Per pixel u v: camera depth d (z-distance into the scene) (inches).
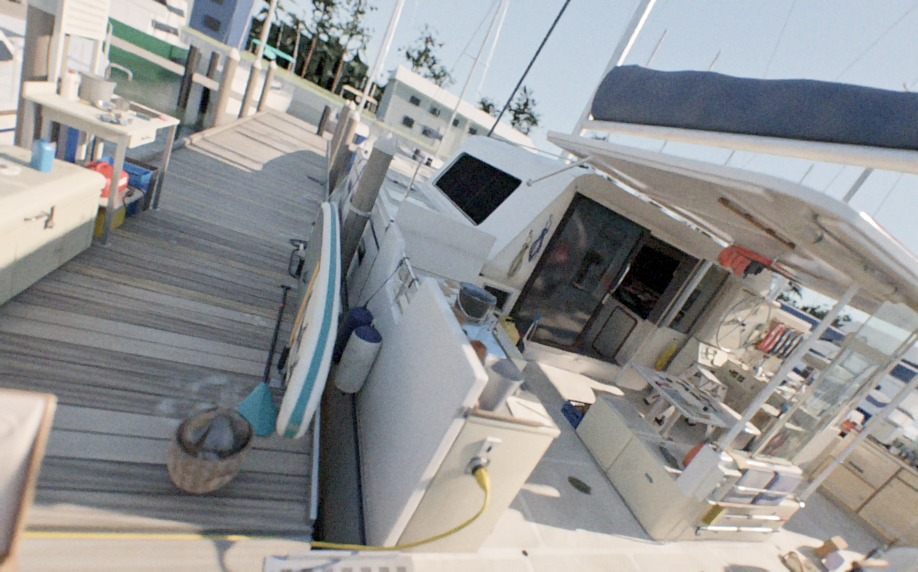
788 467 117.50
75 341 84.67
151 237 134.46
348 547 70.56
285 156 347.05
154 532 61.94
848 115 137.50
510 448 70.90
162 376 86.81
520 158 197.28
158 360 90.02
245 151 299.06
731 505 109.29
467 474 70.62
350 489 95.61
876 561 58.58
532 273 165.82
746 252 146.09
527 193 172.01
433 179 270.57
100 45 127.87
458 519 75.60
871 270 87.31
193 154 235.96
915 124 121.85
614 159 111.50
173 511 64.41
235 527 66.45
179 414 80.36
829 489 196.52
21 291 90.09
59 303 91.88
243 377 96.89
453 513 74.36
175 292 114.18
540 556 88.87
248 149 309.07
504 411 70.44
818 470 202.06
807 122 148.66
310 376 70.58
